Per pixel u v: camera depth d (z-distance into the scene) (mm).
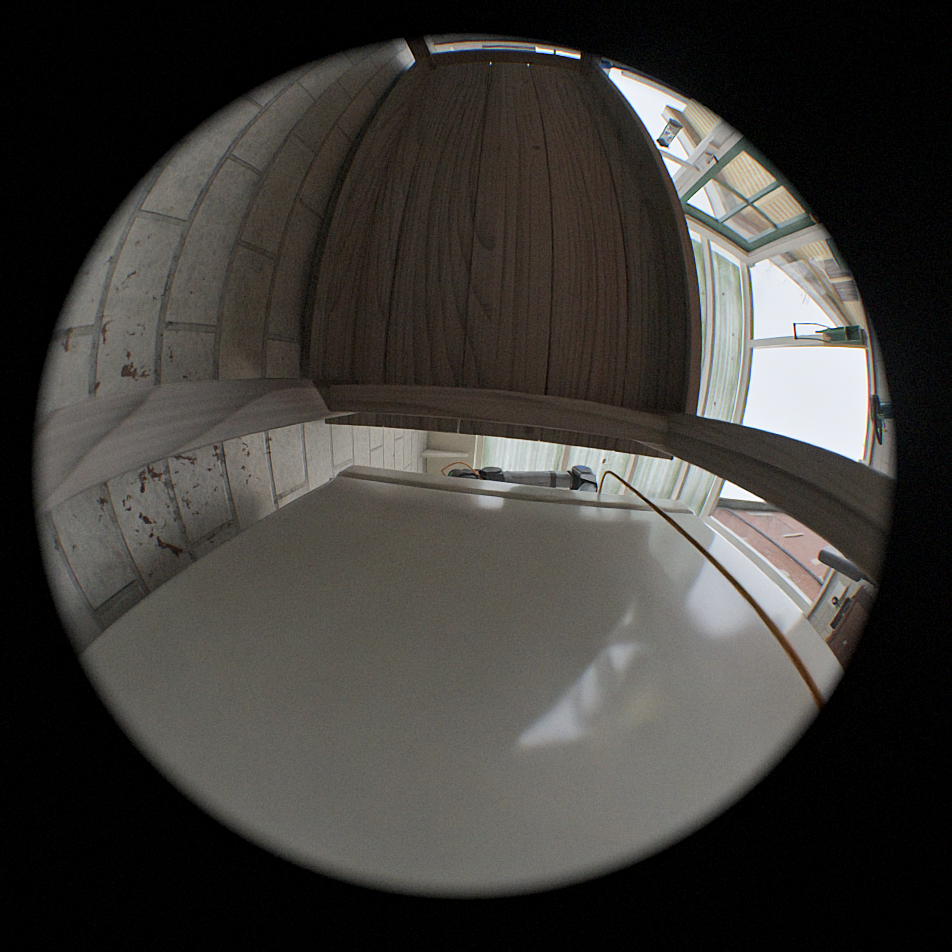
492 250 265
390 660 89
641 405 293
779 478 79
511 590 141
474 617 119
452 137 189
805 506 53
